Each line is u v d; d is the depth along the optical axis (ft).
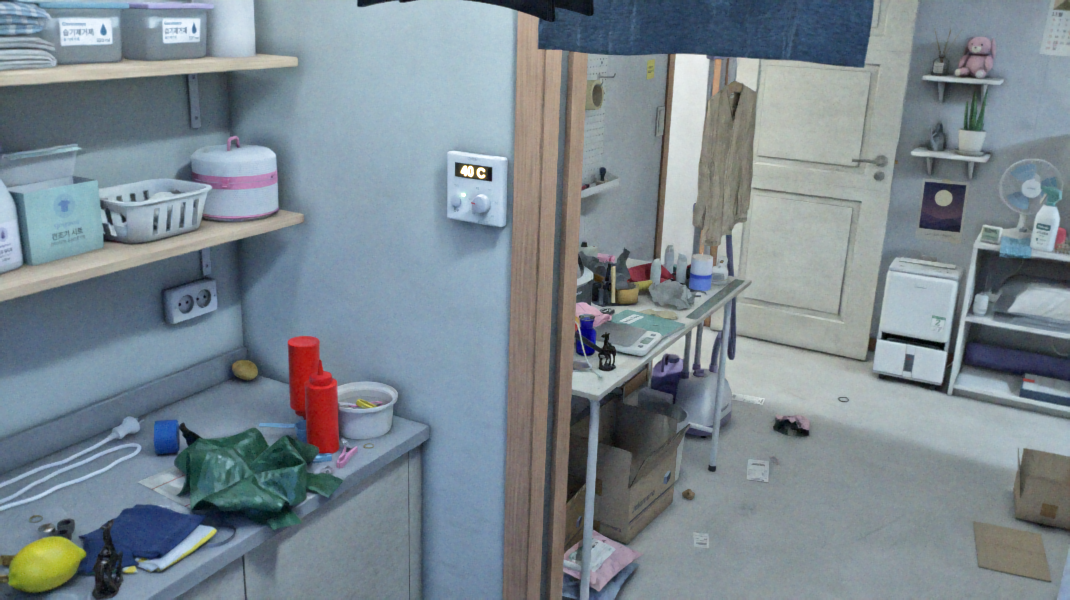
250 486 5.115
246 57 5.908
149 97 6.040
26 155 5.024
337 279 6.499
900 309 14.485
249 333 7.069
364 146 6.100
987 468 12.228
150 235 5.539
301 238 6.571
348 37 5.951
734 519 10.820
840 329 15.749
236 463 5.412
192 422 6.311
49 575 4.442
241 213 6.082
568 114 5.687
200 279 6.636
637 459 11.236
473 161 5.627
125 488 5.470
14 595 4.498
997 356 14.848
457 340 6.113
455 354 6.149
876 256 15.174
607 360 8.710
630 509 10.149
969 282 13.934
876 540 10.500
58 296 5.734
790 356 15.823
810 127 15.200
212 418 6.379
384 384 6.439
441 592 6.740
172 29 5.459
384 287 6.308
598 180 11.558
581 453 10.307
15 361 5.567
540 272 5.688
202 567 4.794
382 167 6.070
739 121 12.066
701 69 16.504
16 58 4.643
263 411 6.510
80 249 5.294
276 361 6.998
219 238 5.791
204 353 6.815
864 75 14.609
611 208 12.441
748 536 10.488
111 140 5.858
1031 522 10.983
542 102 5.376
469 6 5.471
